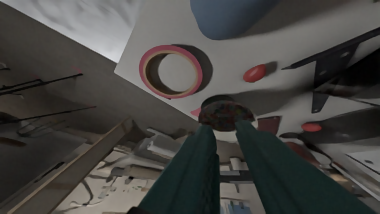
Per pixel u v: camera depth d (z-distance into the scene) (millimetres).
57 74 934
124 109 1254
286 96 139
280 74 117
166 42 103
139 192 2306
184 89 146
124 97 1088
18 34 700
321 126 156
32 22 638
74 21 196
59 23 200
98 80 943
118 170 1065
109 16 185
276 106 155
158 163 919
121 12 179
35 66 889
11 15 620
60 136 1948
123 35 206
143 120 1410
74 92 1100
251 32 91
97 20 191
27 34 694
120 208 1949
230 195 1971
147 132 1688
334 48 80
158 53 101
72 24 200
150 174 873
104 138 979
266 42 95
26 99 1283
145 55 103
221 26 53
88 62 813
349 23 81
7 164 1413
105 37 212
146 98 1068
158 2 82
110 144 1142
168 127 1495
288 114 166
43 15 193
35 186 1542
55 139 1884
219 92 145
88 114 1422
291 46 96
